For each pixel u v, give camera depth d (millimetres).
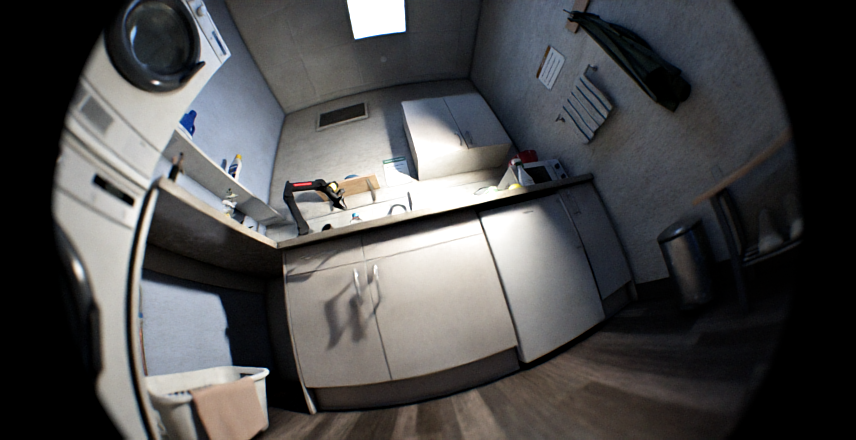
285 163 1881
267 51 1378
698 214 455
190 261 696
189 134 643
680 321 385
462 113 1695
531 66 1331
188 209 419
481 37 1811
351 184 1587
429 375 794
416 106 1723
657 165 647
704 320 273
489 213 1041
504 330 820
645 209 775
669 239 501
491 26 1555
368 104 2223
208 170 811
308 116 2173
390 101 2241
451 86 2389
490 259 950
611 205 1024
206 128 896
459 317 847
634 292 866
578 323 812
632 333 566
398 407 695
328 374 721
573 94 990
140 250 212
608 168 986
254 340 1037
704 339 214
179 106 345
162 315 422
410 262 941
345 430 510
